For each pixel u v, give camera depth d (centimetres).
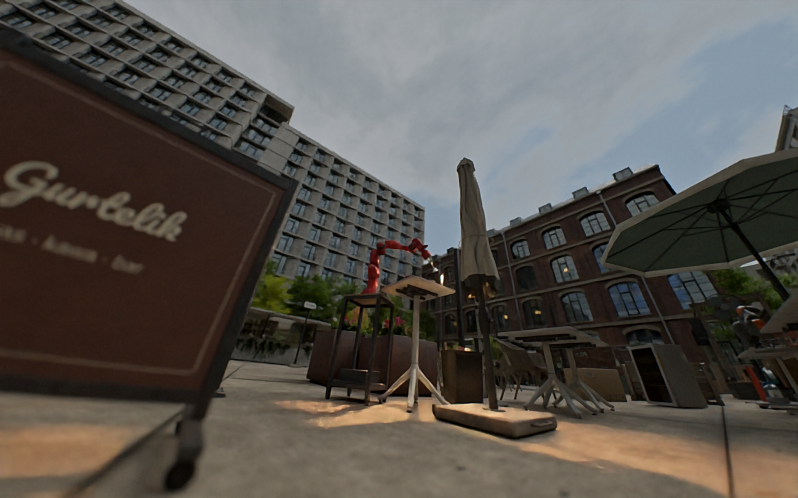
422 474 62.6
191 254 70.9
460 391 195.0
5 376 40.4
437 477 61.4
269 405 135.4
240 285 77.7
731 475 65.2
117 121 67.5
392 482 56.6
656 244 329.8
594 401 224.7
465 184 236.0
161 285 63.5
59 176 55.1
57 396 44.4
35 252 48.6
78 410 74.7
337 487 51.6
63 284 50.4
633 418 183.9
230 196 84.9
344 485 52.8
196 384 61.6
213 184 82.1
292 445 75.2
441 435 105.7
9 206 47.5
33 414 63.0
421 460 73.1
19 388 41.1
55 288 49.3
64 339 47.9
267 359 1044.5
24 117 52.9
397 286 229.2
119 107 68.9
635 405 301.7
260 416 107.5
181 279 67.2
